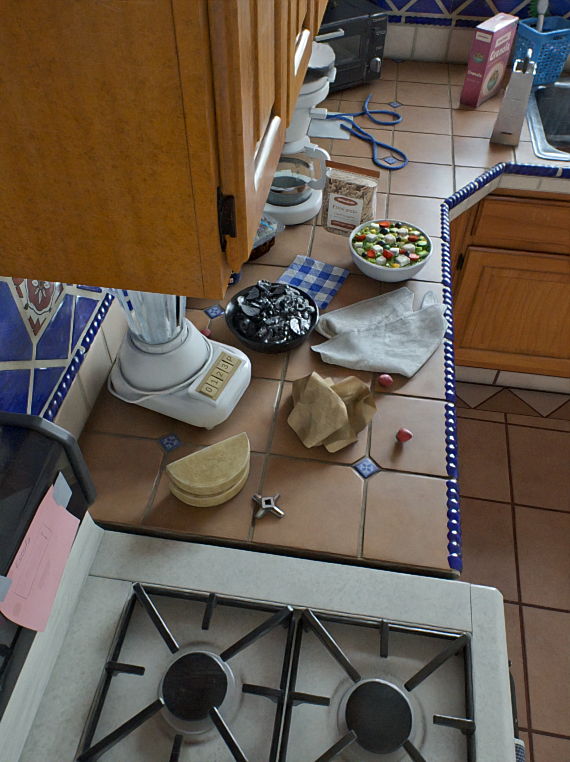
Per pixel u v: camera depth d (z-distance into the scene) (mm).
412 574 949
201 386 1060
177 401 1052
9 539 678
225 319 1213
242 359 1113
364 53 1908
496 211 1818
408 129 1818
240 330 1207
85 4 452
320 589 910
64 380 988
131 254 619
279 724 788
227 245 623
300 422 1077
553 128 2097
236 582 916
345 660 815
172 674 826
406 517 984
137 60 476
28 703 795
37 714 798
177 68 476
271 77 659
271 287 1273
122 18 455
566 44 2037
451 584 918
